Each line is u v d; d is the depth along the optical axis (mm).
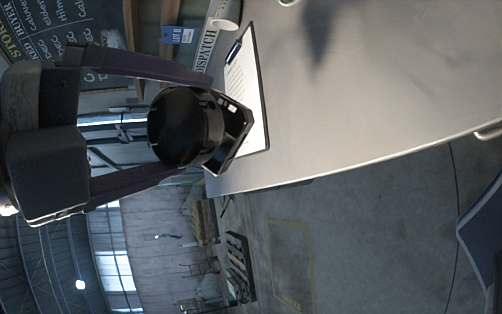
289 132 286
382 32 121
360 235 1003
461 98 68
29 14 168
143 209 5211
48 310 1479
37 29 244
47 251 2320
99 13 352
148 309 4322
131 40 455
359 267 977
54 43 349
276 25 282
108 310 3830
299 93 255
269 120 339
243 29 412
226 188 617
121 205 4977
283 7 254
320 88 216
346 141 188
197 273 5299
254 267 2621
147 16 466
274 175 336
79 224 4030
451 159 489
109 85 734
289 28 251
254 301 2572
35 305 1174
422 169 642
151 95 970
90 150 1322
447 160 510
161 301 4546
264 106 348
